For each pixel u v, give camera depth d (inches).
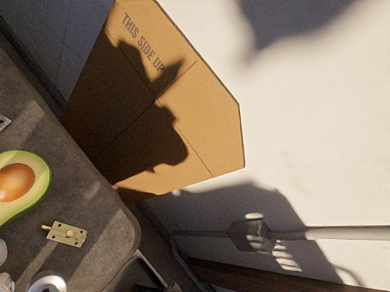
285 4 12.25
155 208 38.74
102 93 26.27
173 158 24.91
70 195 13.72
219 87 17.26
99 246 13.76
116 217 14.89
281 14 12.61
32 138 13.48
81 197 14.04
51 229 12.30
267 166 19.04
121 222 14.97
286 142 16.74
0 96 13.18
